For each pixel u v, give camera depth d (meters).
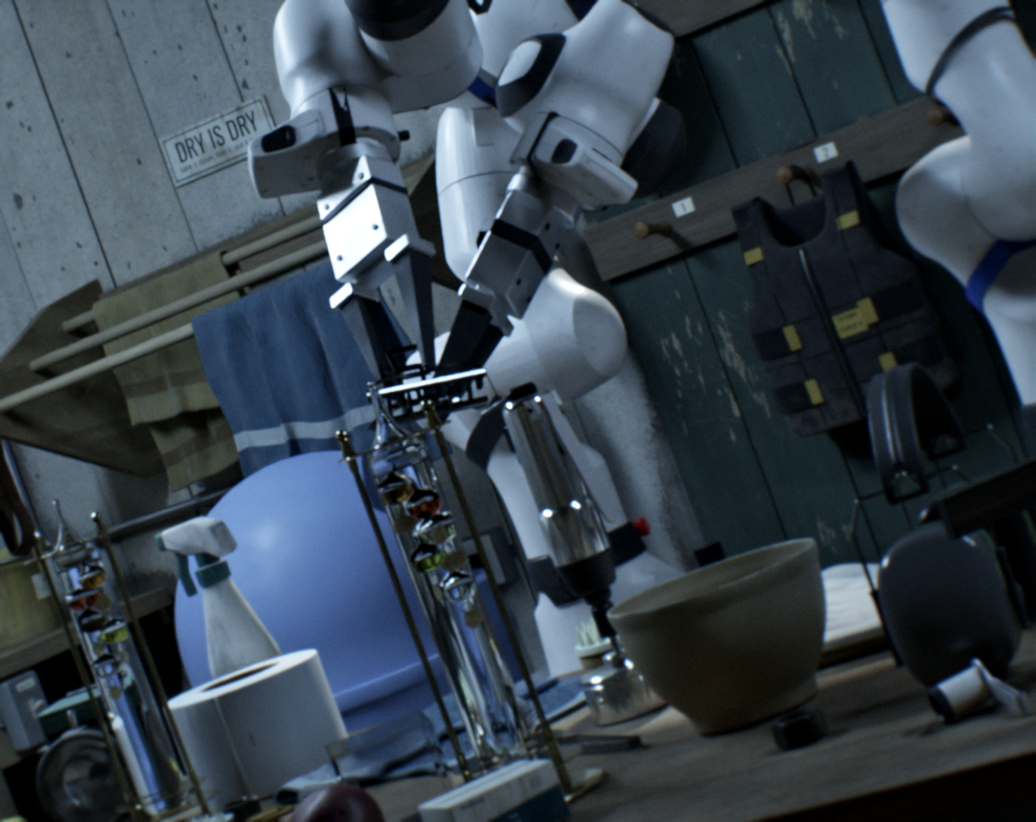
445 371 2.174
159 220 4.582
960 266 2.318
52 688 4.890
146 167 4.580
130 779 2.487
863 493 3.911
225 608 2.536
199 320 4.083
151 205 4.586
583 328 2.579
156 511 4.653
